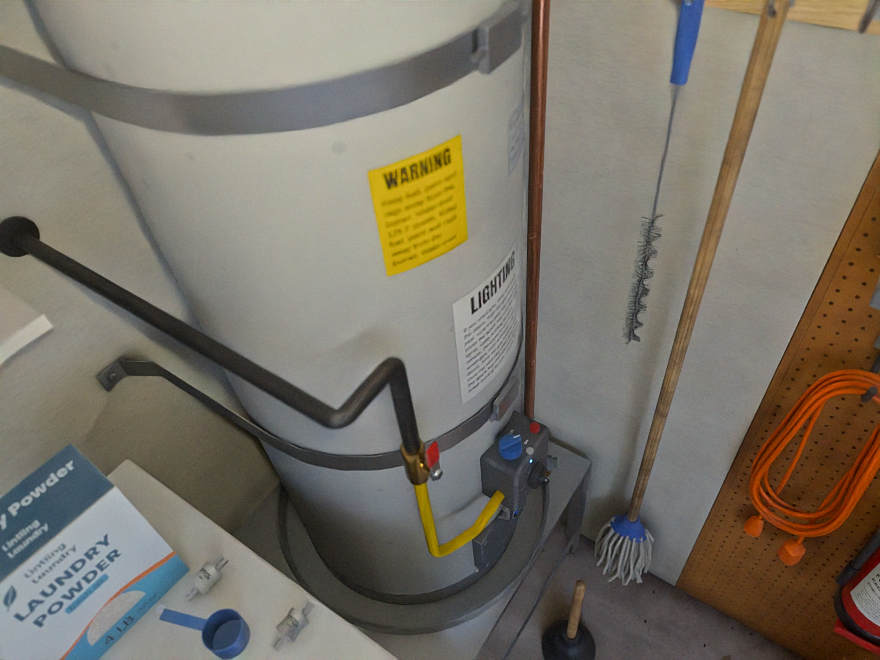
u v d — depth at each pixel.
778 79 0.793
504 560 1.395
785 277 0.964
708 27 0.800
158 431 1.226
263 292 0.696
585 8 0.873
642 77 0.890
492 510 1.067
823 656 1.572
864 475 1.021
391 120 0.570
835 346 0.991
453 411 0.913
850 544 1.259
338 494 1.024
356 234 0.641
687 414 1.286
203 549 0.915
